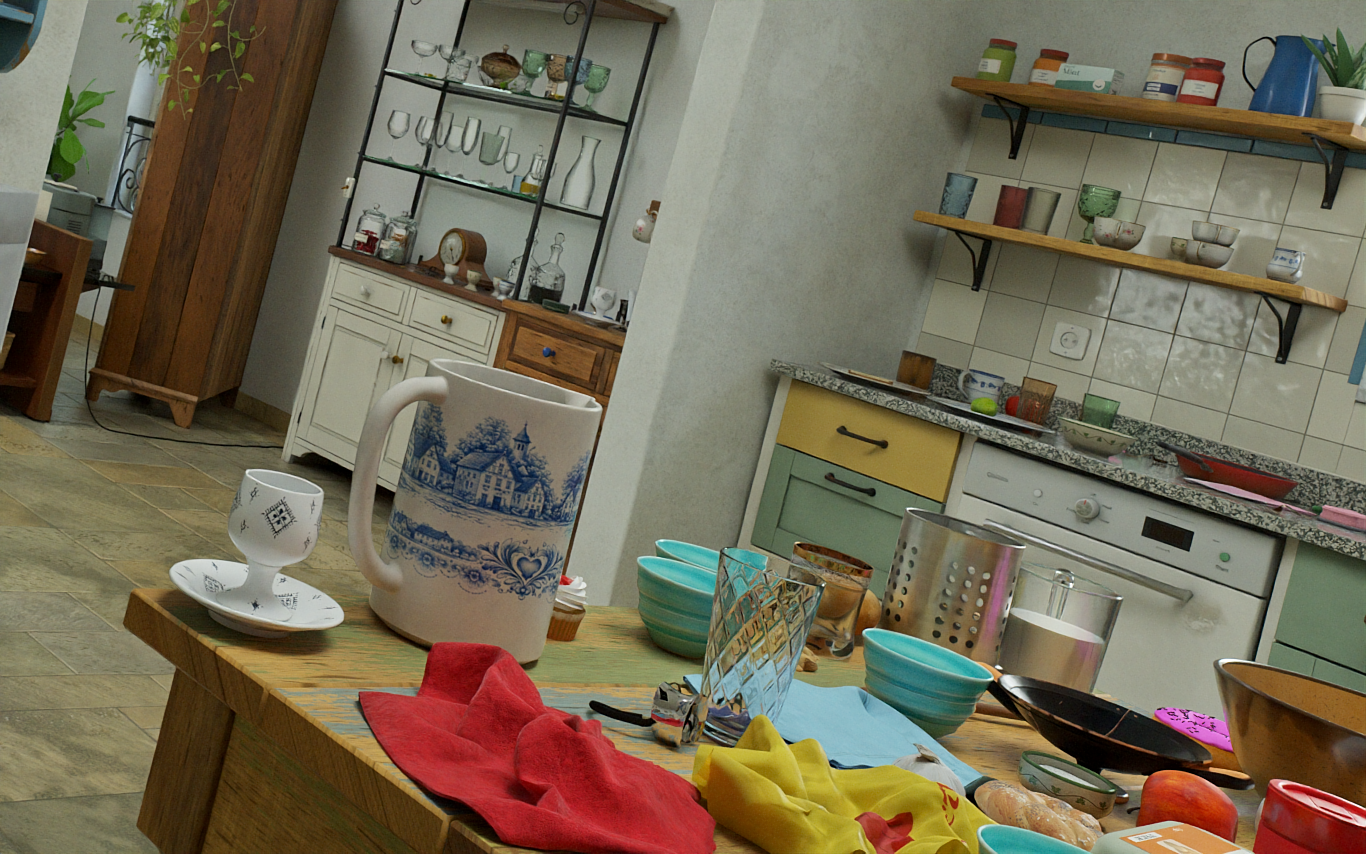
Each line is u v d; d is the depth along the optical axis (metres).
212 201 6.134
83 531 4.389
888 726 1.445
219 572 1.346
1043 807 1.276
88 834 2.664
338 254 5.930
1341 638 3.256
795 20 4.080
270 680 1.180
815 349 4.370
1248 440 3.950
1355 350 3.828
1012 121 4.435
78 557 4.143
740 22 4.046
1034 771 1.378
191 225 6.150
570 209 5.358
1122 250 4.077
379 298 5.738
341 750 1.100
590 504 4.141
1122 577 3.491
